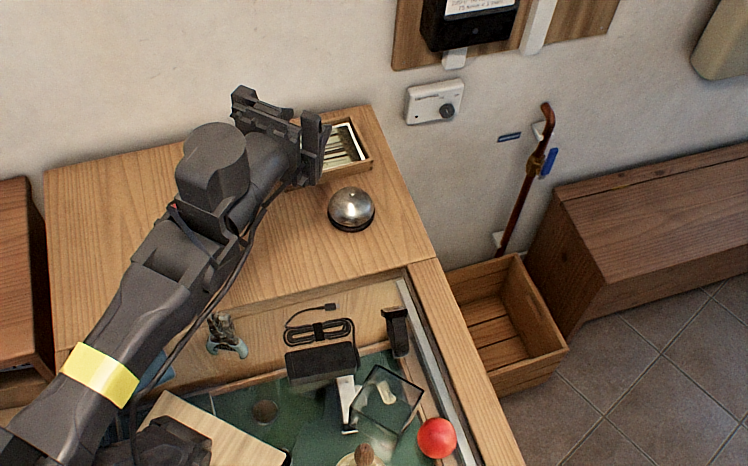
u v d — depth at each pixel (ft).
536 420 6.431
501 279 6.866
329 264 3.749
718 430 6.441
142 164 4.072
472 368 3.451
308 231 3.862
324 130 2.574
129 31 3.504
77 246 3.736
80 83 3.673
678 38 4.964
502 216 6.370
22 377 4.461
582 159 5.970
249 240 2.219
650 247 5.791
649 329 7.018
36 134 3.864
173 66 3.783
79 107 3.806
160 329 1.974
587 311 6.151
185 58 3.764
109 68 3.655
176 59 3.750
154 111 4.011
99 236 3.779
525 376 6.195
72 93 3.711
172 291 1.980
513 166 5.719
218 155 1.994
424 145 5.103
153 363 3.338
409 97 4.500
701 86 5.592
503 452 3.221
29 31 3.312
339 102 4.442
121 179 4.003
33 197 4.271
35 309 3.641
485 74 4.652
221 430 3.178
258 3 3.616
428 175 5.444
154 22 3.508
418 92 4.485
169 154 4.123
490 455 3.210
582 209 5.979
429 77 4.507
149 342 1.952
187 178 1.966
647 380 6.702
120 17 3.418
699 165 6.336
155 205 3.912
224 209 2.065
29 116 3.742
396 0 3.887
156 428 2.619
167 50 3.681
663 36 4.892
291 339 3.468
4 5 3.154
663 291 6.421
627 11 4.553
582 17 4.384
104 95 3.794
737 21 4.471
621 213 5.976
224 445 3.140
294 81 4.166
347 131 4.199
